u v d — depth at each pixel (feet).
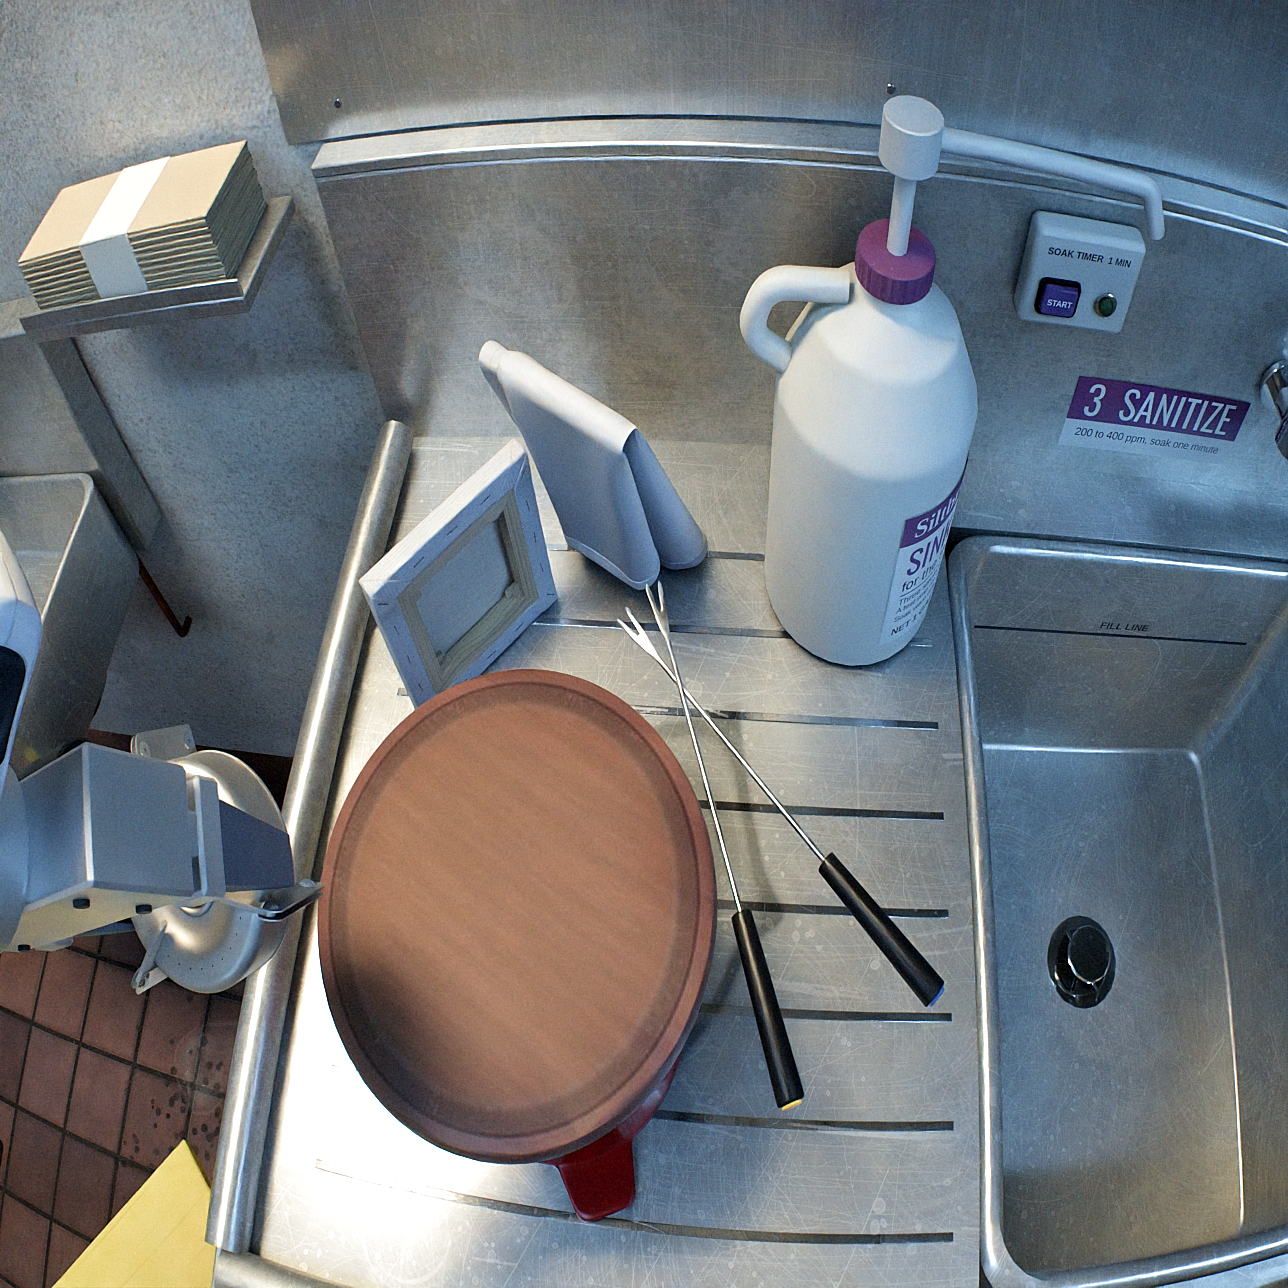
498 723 1.627
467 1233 1.818
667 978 1.400
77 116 2.140
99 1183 4.339
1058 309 2.159
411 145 2.183
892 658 2.432
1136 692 3.025
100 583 3.075
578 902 1.467
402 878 1.499
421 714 1.645
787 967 2.069
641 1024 1.369
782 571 2.335
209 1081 4.675
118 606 3.203
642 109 2.141
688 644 2.491
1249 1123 2.517
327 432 3.104
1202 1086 2.673
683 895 1.462
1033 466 2.718
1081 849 3.143
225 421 3.093
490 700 1.650
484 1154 1.284
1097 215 2.051
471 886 1.488
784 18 1.924
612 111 2.152
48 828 0.756
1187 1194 2.505
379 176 2.209
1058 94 1.937
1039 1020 2.870
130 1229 1.934
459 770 1.588
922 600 2.292
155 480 3.365
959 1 1.820
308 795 2.224
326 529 3.509
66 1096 4.584
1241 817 2.867
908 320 1.805
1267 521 2.577
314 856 2.215
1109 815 3.193
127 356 2.867
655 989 1.393
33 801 0.774
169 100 2.135
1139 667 2.913
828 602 2.246
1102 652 2.875
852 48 1.955
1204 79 1.795
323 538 3.553
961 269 2.249
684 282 2.396
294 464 3.241
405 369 2.706
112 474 3.116
